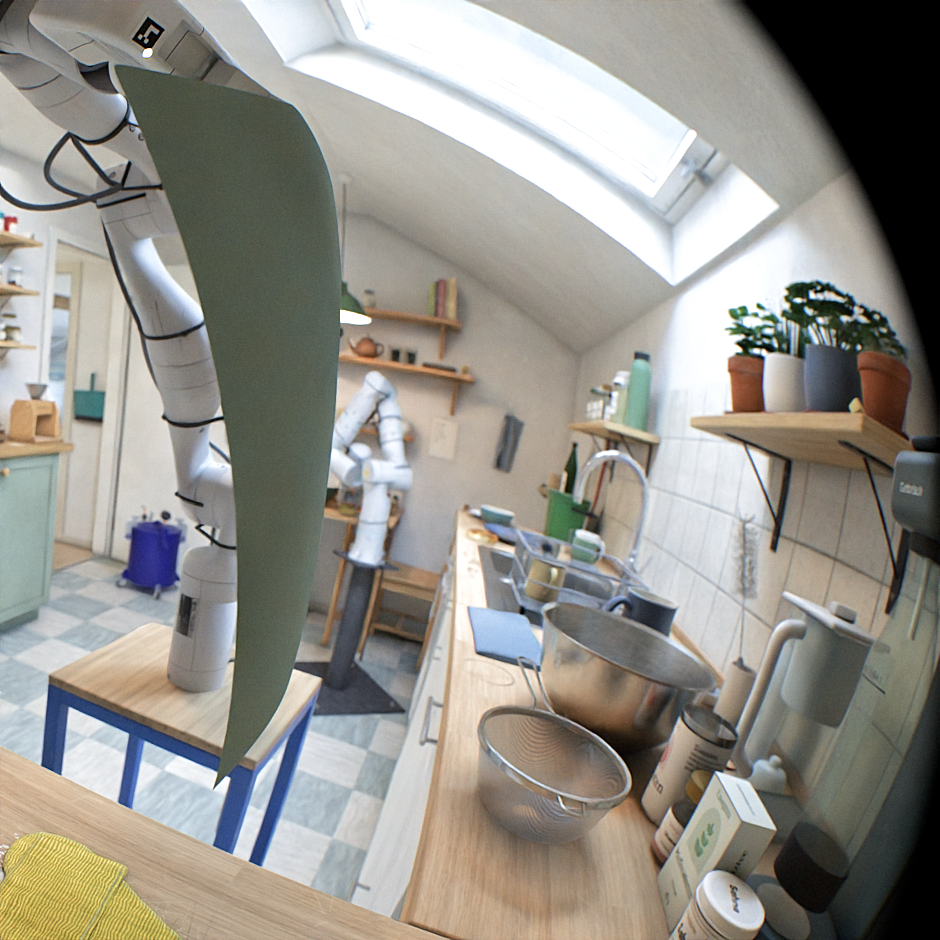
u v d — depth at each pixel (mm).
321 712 2358
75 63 273
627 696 425
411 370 2719
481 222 1674
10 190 2686
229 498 791
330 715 2356
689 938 196
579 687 482
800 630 253
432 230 2211
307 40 1270
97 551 4367
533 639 779
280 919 334
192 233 176
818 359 246
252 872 376
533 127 989
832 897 119
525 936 284
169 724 807
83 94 412
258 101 197
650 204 833
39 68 380
